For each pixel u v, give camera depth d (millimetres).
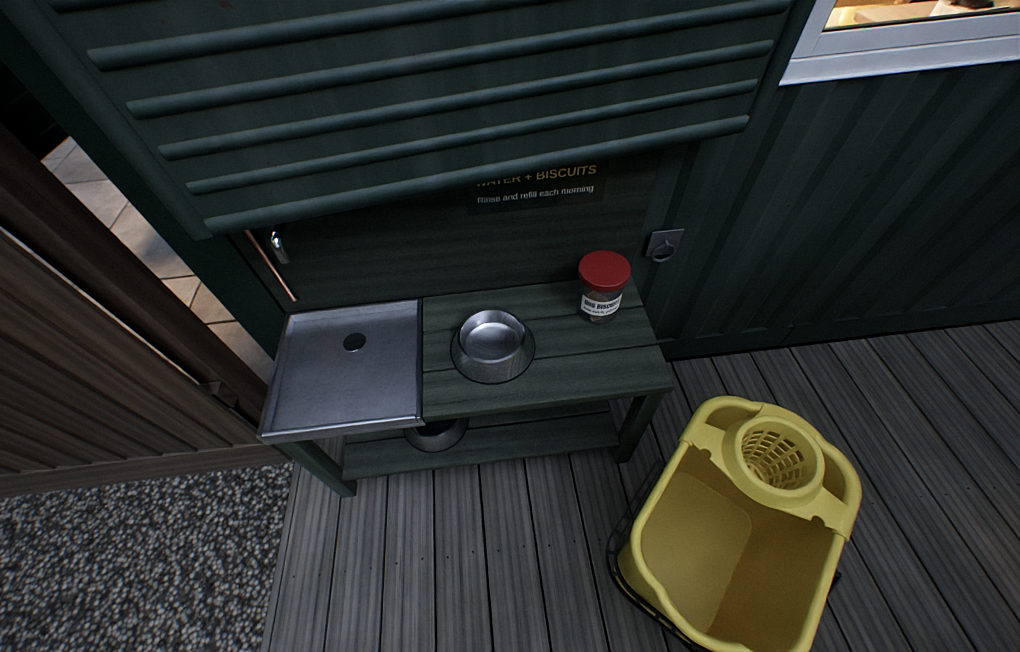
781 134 874
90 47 462
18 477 1280
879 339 1561
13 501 1378
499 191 898
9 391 943
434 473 1360
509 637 1096
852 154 931
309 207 663
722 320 1418
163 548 1269
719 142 873
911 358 1508
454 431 1246
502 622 1115
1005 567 1128
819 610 748
